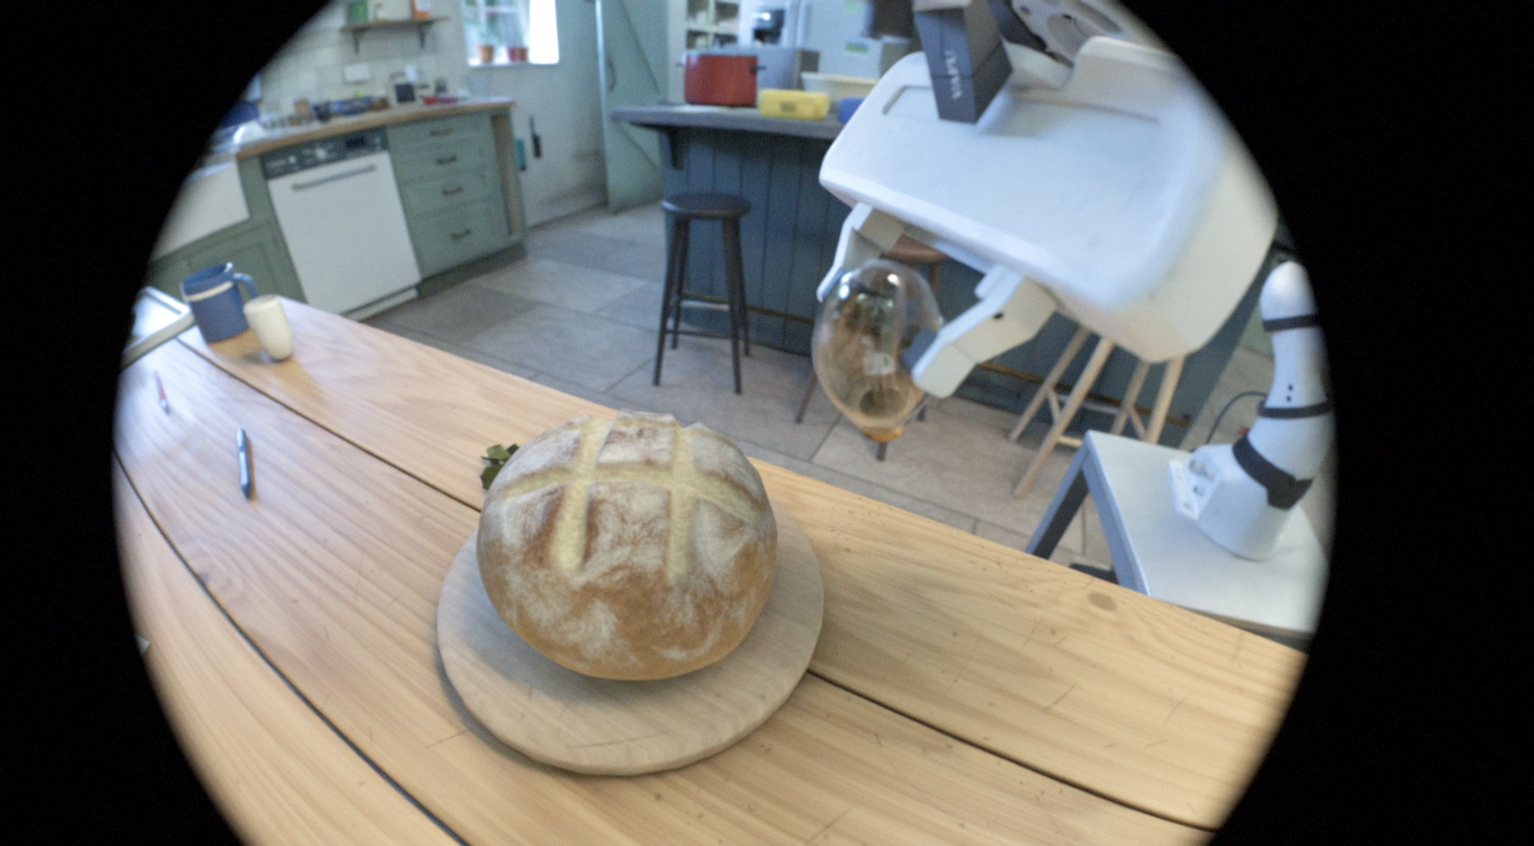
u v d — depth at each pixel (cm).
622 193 410.6
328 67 223.9
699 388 205.8
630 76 372.2
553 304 267.2
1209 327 12.6
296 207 196.2
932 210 18.6
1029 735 29.3
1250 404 218.6
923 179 19.4
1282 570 63.1
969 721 30.1
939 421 193.2
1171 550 66.3
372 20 231.6
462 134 252.2
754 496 30.7
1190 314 12.0
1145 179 12.1
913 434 186.0
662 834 25.1
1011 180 15.9
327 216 209.4
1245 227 11.1
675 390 204.0
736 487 29.9
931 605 36.8
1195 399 162.2
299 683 29.9
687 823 25.6
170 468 45.1
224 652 30.8
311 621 33.5
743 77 179.8
